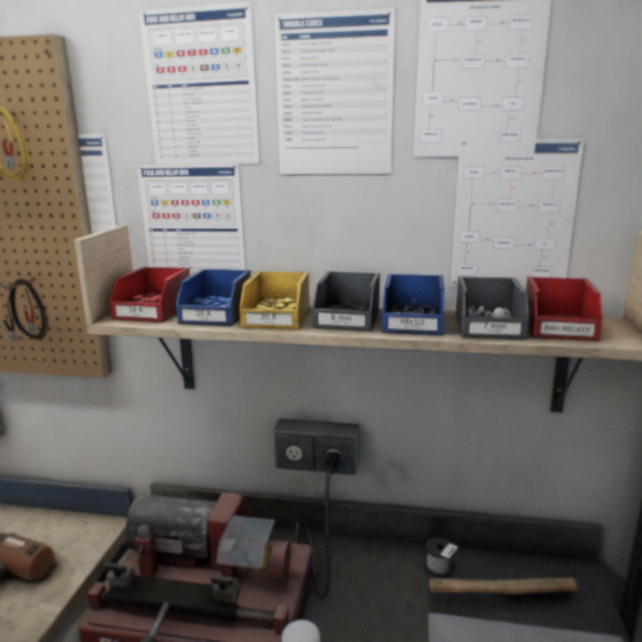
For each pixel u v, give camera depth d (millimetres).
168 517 1145
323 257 1171
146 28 1087
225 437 1347
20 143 1115
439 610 1128
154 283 1203
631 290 1034
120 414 1378
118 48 1110
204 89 1104
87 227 1221
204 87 1103
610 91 991
